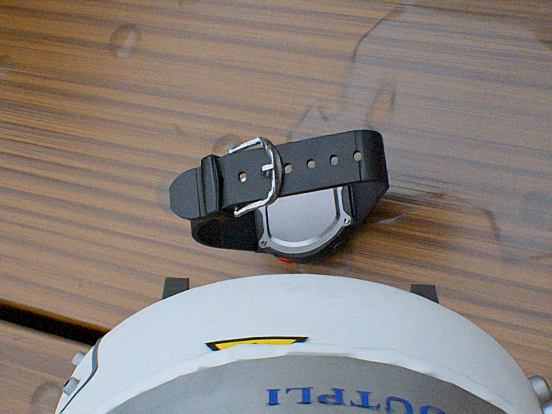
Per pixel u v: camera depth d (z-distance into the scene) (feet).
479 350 0.656
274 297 0.656
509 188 0.960
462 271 0.958
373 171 0.916
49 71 1.178
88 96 1.151
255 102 1.075
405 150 1.005
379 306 0.656
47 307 1.108
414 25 1.032
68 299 1.101
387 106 1.022
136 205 1.097
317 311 0.642
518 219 0.951
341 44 1.055
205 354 0.528
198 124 1.093
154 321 0.664
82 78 1.160
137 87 1.131
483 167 0.973
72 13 1.186
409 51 1.027
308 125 1.048
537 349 0.918
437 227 0.976
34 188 1.149
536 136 0.962
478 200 0.968
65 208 1.128
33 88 1.181
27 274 1.126
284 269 1.021
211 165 0.942
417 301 0.679
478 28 1.007
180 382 0.514
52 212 1.133
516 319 0.931
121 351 0.651
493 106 0.984
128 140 1.120
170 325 0.651
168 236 1.075
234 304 0.655
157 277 1.069
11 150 1.172
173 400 0.503
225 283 0.686
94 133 1.137
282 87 1.068
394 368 0.514
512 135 0.971
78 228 1.116
